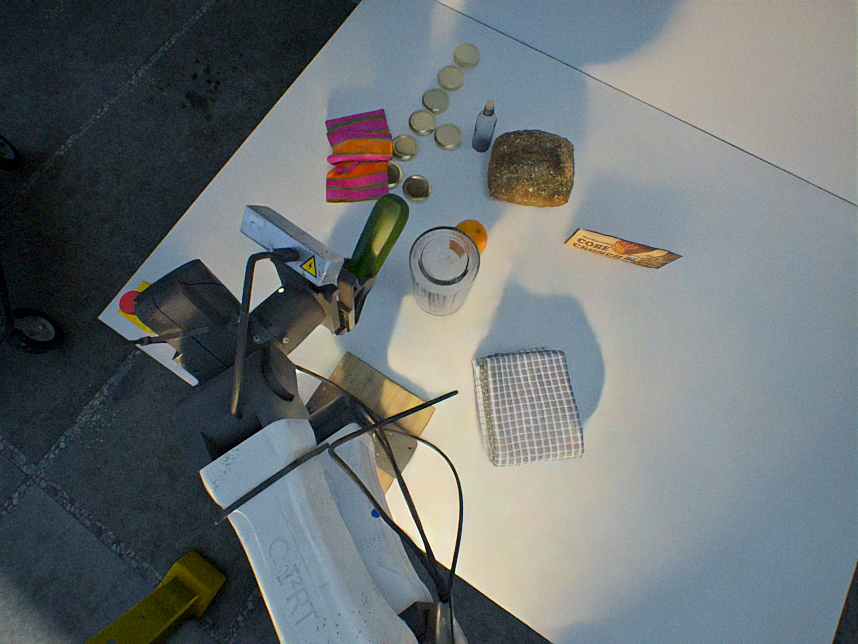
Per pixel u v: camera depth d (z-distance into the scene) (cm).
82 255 149.5
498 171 58.8
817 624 49.5
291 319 31.1
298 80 70.2
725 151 66.1
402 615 24.5
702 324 58.9
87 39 174.5
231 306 27.4
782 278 60.6
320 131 67.6
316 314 33.1
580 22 62.9
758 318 59.1
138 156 159.8
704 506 52.9
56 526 126.7
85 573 123.4
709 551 51.6
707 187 64.5
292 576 19.0
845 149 57.4
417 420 54.6
